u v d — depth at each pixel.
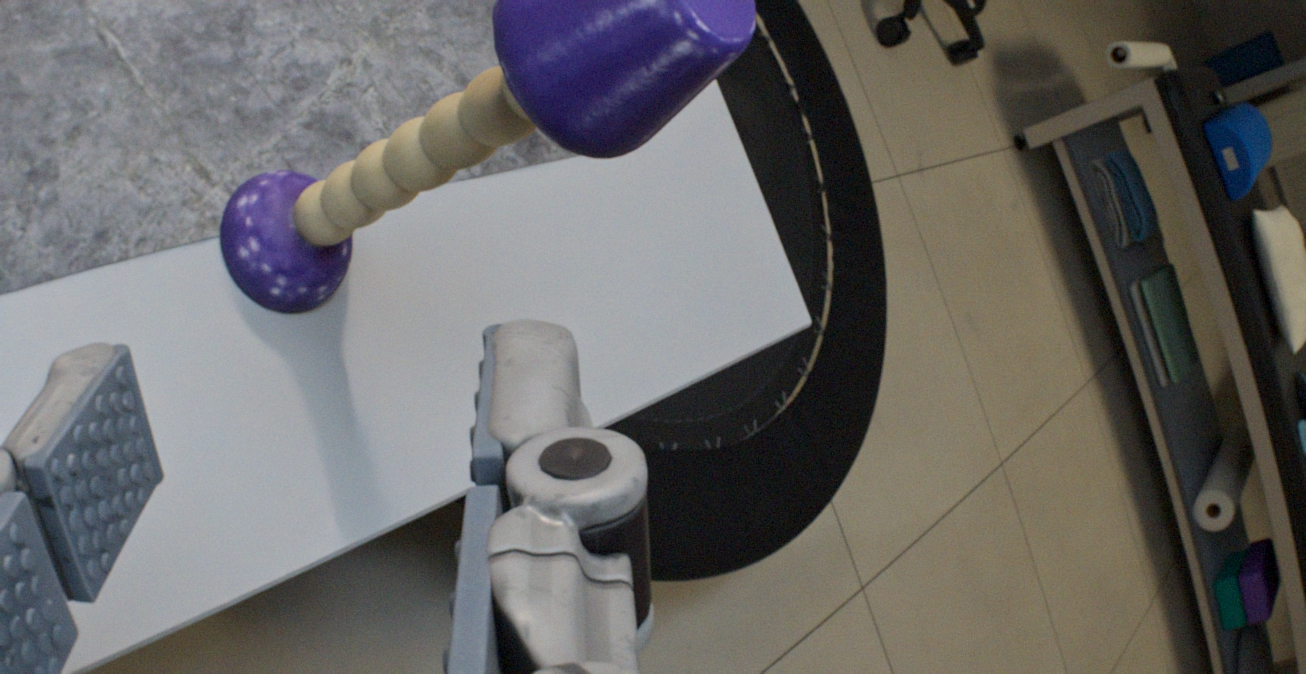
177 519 0.271
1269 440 2.449
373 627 1.089
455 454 0.345
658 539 1.089
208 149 0.307
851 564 1.712
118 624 0.249
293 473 0.301
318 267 0.307
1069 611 2.251
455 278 0.365
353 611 1.078
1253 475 3.766
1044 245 2.672
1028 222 2.634
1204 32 5.563
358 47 0.359
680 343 0.438
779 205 1.439
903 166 2.214
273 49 0.333
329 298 0.326
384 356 0.335
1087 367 2.673
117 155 0.283
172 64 0.304
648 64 0.210
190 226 0.296
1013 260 2.497
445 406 0.347
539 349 0.152
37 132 0.265
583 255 0.412
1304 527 2.416
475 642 0.102
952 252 2.269
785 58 1.535
